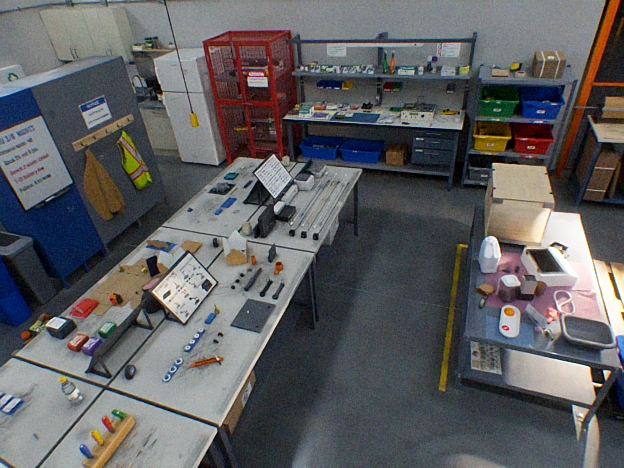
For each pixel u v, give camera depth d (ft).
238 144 22.208
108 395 7.692
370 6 17.245
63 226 14.026
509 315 9.509
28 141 12.437
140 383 7.854
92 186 14.791
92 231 15.183
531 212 10.723
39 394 7.824
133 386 7.811
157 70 19.737
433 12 16.581
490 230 11.405
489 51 16.684
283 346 11.092
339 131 21.018
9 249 12.640
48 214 13.445
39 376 8.165
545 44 15.907
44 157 12.981
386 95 19.136
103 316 9.400
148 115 22.214
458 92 17.977
